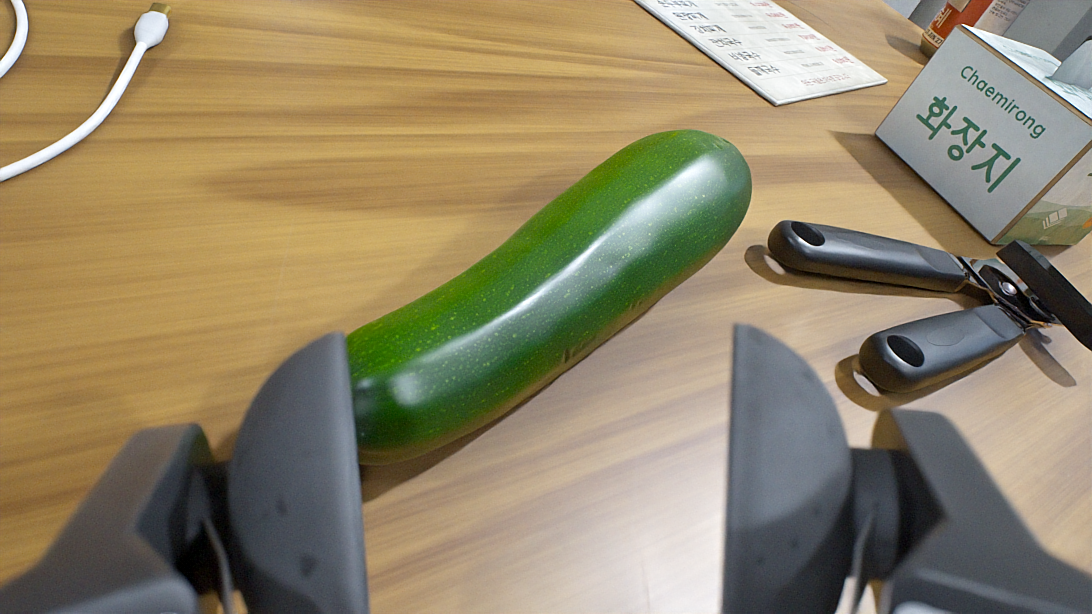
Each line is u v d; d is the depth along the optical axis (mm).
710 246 233
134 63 241
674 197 220
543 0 439
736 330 74
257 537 62
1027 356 337
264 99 262
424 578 157
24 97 218
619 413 214
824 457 64
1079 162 379
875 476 71
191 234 203
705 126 390
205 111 245
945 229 412
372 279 217
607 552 179
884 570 70
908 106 460
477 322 166
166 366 171
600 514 186
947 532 50
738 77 464
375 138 270
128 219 199
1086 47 394
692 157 232
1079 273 445
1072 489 272
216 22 288
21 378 155
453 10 380
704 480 207
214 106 249
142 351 171
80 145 212
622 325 214
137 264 189
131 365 168
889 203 409
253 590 63
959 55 429
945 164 440
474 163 282
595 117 349
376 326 160
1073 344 366
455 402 158
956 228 420
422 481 174
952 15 699
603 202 209
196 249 200
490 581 162
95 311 174
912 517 66
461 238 246
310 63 291
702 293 275
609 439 205
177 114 238
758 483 61
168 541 62
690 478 206
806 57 547
